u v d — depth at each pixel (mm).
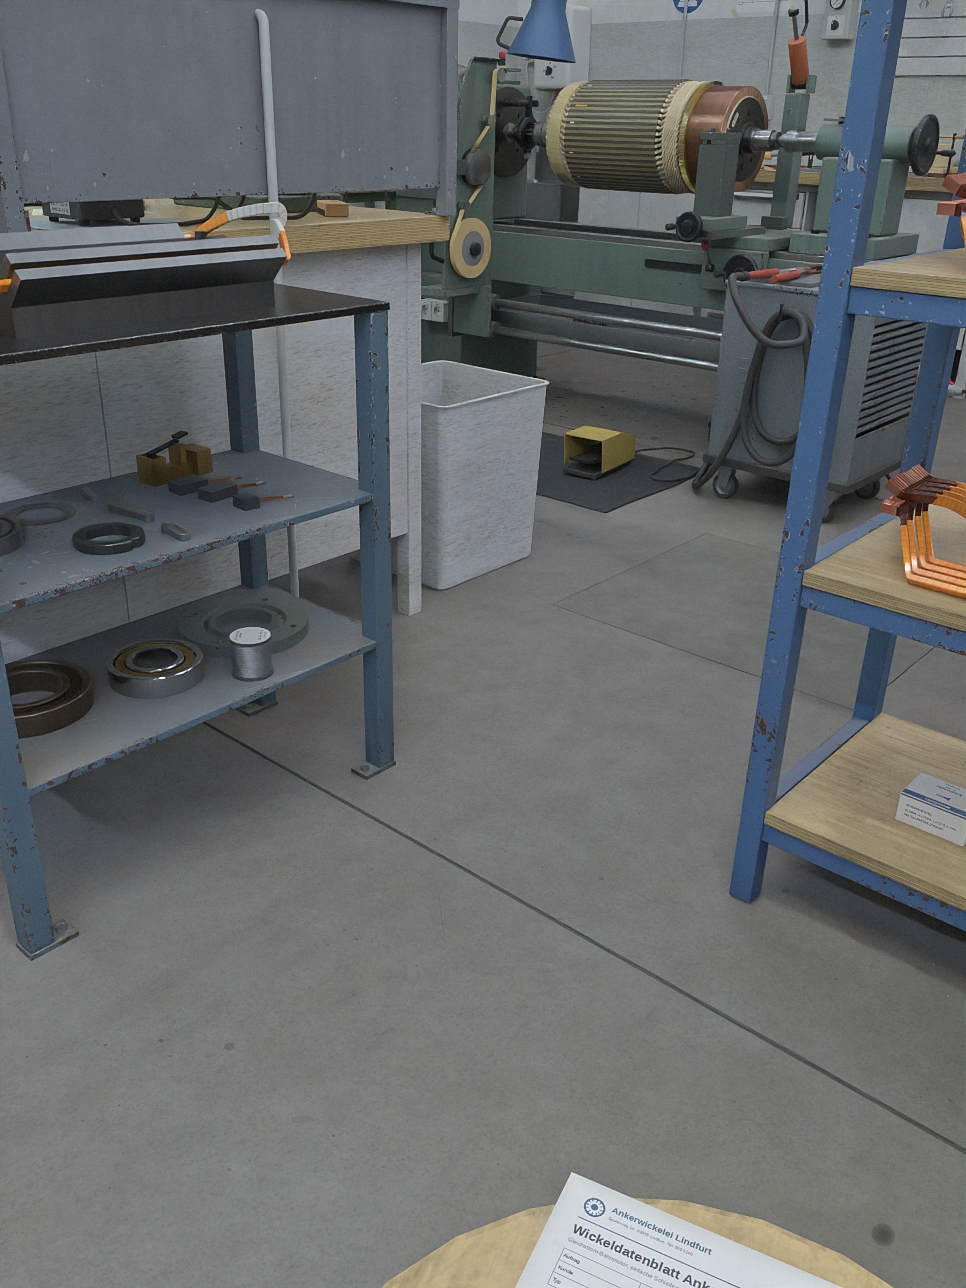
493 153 3988
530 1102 1265
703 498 3333
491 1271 495
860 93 1152
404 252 2157
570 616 2514
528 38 4655
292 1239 1104
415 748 1972
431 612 2519
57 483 1750
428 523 2575
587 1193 531
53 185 1558
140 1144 1202
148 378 1816
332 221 1969
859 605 1339
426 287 4065
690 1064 1321
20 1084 1273
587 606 2569
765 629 2471
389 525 1727
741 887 1594
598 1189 534
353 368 2148
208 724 2040
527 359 4760
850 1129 1240
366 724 1878
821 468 1318
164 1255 1086
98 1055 1315
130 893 1589
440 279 4384
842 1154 1209
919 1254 1103
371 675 1826
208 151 1723
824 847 1480
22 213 1522
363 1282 1065
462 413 2469
